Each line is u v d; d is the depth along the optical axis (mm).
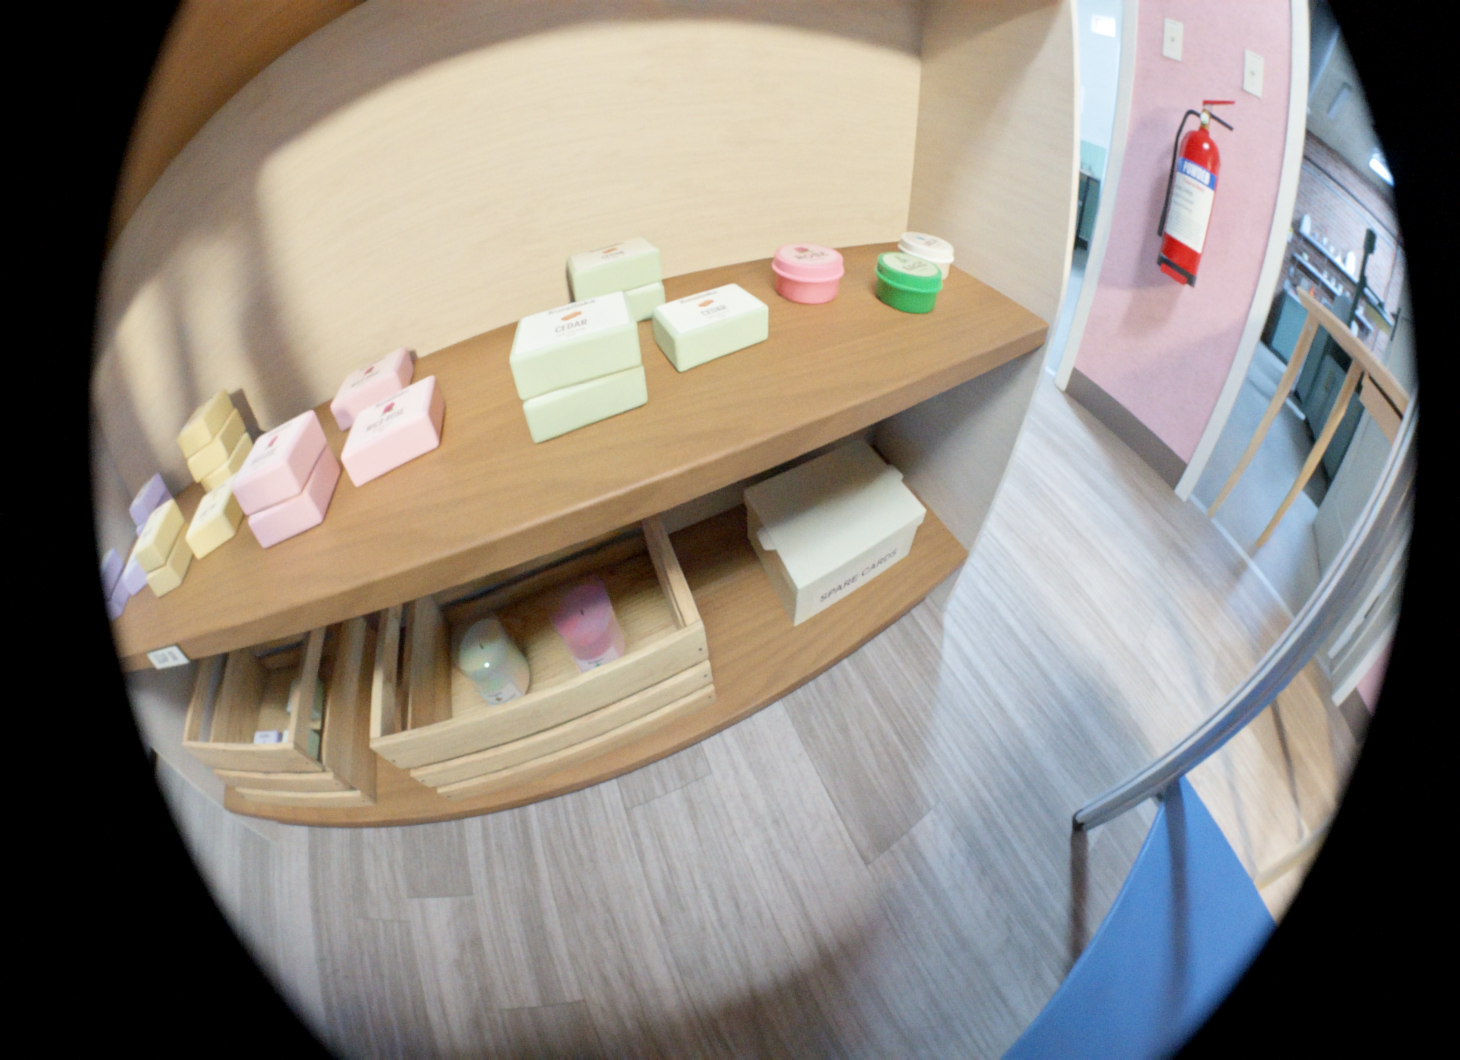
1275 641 360
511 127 306
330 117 187
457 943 239
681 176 416
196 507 135
